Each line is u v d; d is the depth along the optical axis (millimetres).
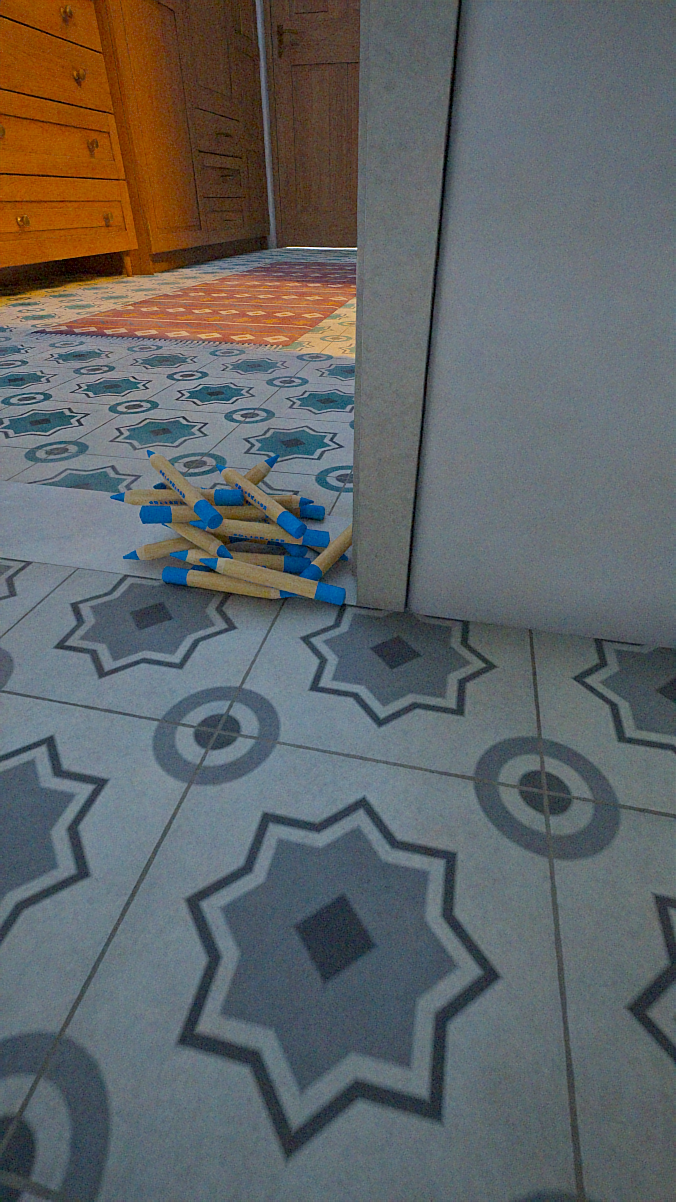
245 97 3038
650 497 350
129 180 2235
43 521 572
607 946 247
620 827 294
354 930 253
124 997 231
